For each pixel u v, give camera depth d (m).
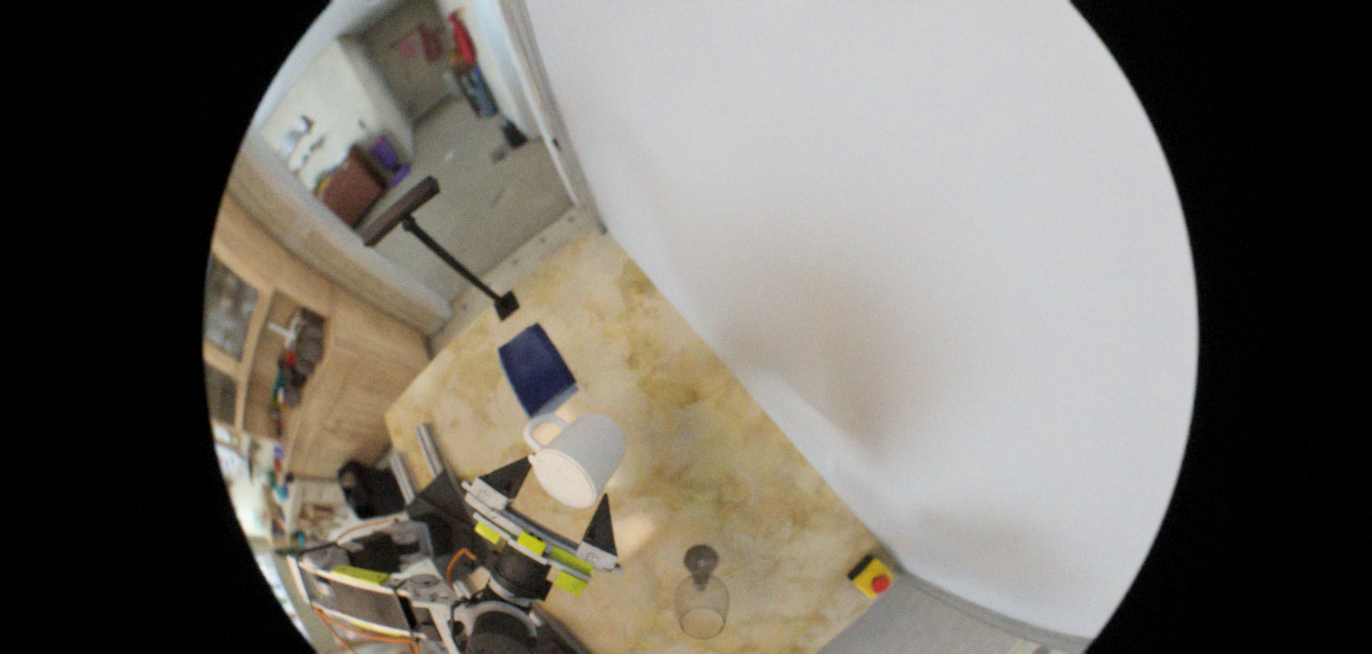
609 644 0.401
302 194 0.327
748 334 0.383
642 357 0.611
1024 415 0.094
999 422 0.113
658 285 0.637
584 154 0.445
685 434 0.563
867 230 0.135
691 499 0.522
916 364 0.159
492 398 0.574
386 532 0.244
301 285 0.443
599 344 0.618
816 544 0.487
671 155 0.240
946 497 0.196
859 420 0.269
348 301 0.780
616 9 0.131
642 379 0.596
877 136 0.095
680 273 0.453
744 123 0.150
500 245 1.702
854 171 0.117
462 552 0.211
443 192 1.937
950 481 0.181
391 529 0.269
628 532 0.497
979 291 0.096
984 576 0.173
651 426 0.567
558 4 0.158
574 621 0.417
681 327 0.632
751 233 0.229
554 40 0.222
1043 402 0.080
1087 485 0.050
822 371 0.277
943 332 0.128
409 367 1.108
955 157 0.072
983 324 0.101
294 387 0.495
